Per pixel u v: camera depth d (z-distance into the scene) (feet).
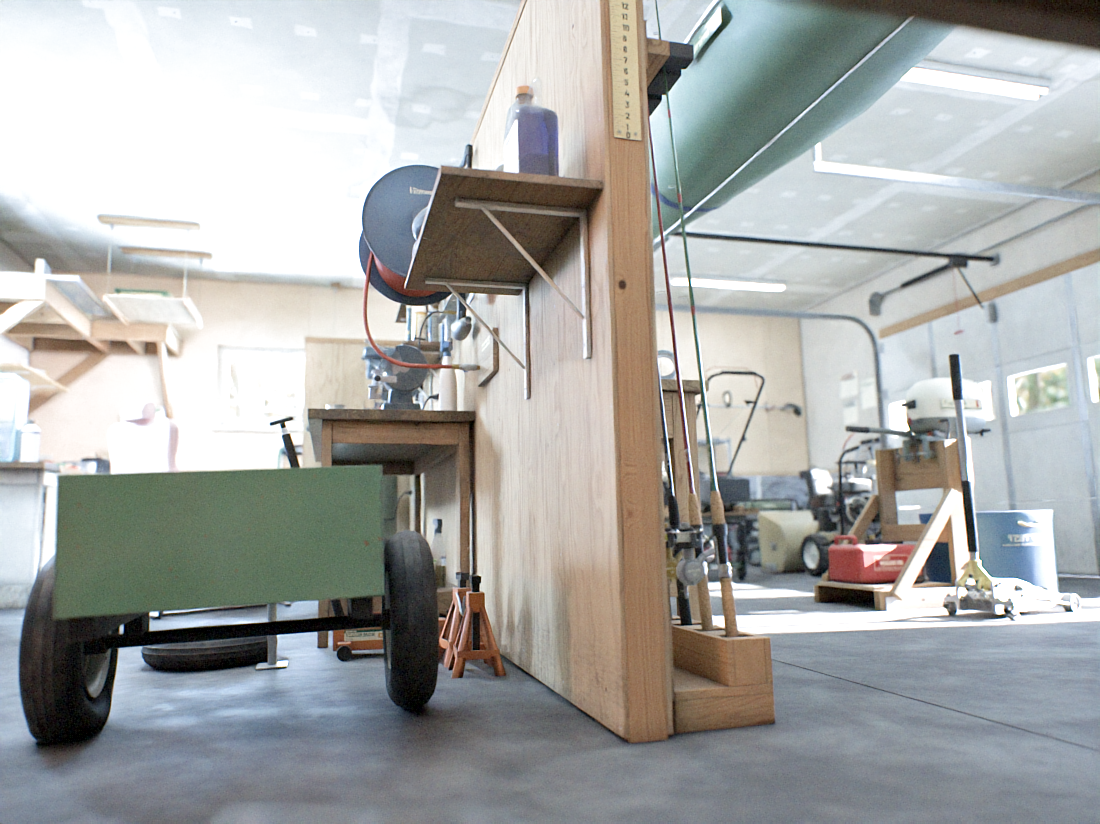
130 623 5.647
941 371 22.966
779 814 3.713
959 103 15.523
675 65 6.090
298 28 12.785
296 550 4.791
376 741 5.177
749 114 10.980
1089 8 2.054
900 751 4.692
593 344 5.730
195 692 6.951
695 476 9.125
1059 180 19.154
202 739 5.326
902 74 10.214
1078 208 18.814
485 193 5.614
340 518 4.881
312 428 10.659
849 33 9.204
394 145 16.709
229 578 4.676
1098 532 18.183
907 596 12.317
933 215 21.170
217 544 4.682
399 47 13.336
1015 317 20.514
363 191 18.909
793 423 29.752
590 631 5.674
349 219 20.580
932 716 5.518
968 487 11.214
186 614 14.071
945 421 13.362
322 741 5.207
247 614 13.829
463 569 10.072
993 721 5.359
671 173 13.210
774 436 29.463
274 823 3.739
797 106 10.741
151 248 22.328
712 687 5.352
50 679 5.032
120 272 24.278
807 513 23.170
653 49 5.934
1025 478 20.127
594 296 5.728
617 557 5.173
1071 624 10.162
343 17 12.538
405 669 5.665
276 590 4.734
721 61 10.563
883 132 16.610
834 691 6.412
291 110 15.245
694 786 4.140
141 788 4.308
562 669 6.327
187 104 14.949
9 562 16.183
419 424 10.209
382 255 8.792
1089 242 18.845
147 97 14.680
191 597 4.611
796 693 6.368
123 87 14.345
